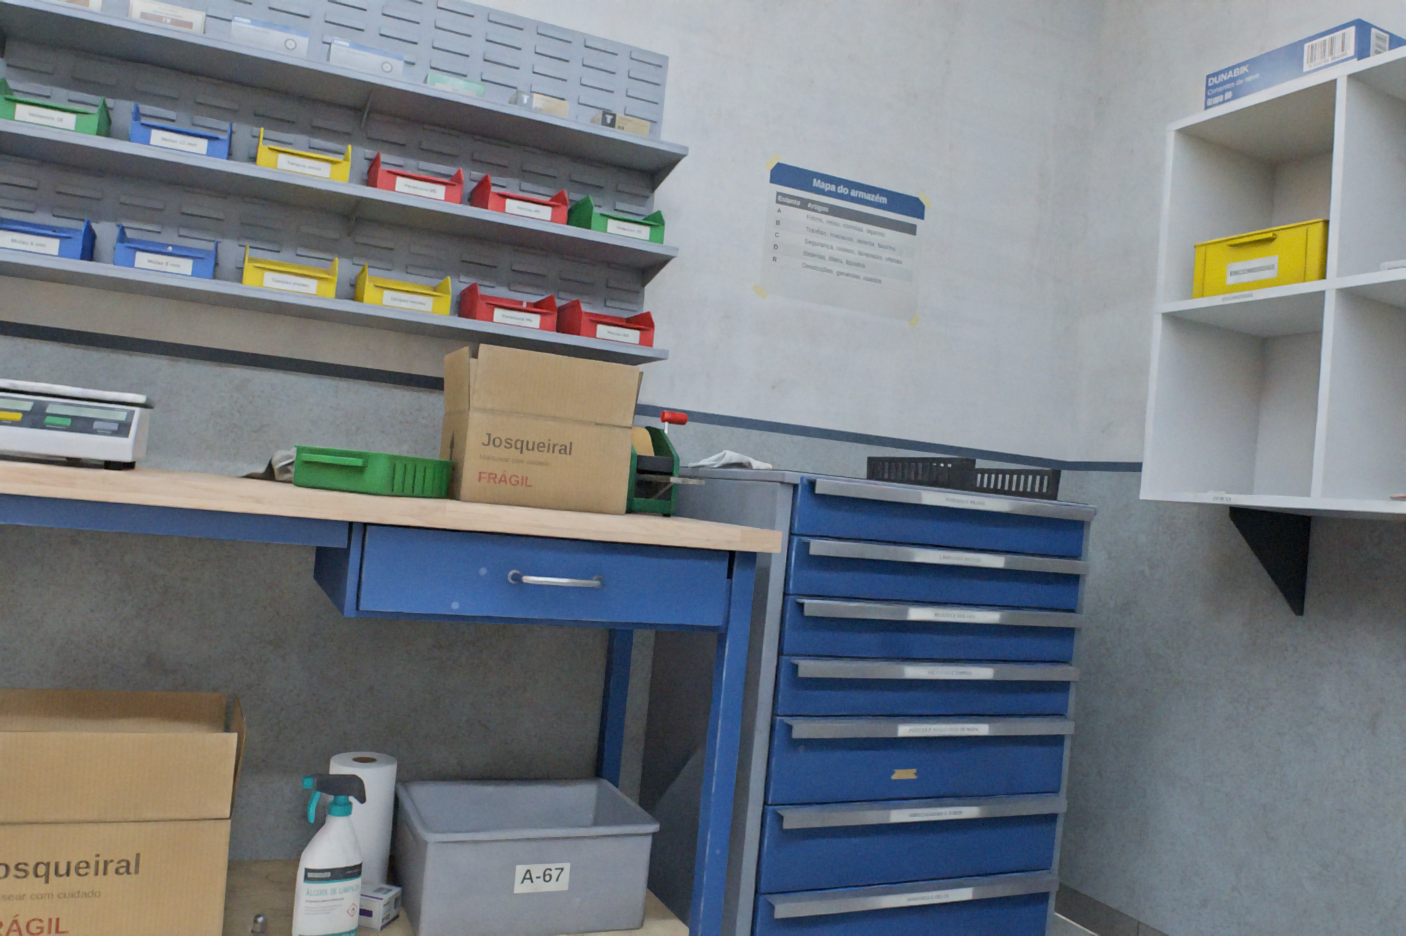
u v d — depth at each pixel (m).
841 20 2.452
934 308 2.570
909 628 1.947
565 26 2.177
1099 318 2.700
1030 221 2.692
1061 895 2.615
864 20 2.478
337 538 1.474
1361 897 1.935
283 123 1.936
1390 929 1.879
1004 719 2.032
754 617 1.879
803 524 1.851
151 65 1.836
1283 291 1.860
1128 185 2.650
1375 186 1.815
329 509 1.426
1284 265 1.902
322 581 1.775
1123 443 2.589
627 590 1.636
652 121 2.237
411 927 1.709
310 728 1.990
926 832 1.971
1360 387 1.802
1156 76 2.595
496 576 1.551
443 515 1.490
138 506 1.368
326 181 1.809
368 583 1.476
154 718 1.728
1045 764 2.088
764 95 2.370
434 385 2.078
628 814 1.909
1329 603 2.062
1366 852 1.938
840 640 1.886
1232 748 2.226
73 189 1.790
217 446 1.916
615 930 1.782
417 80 2.036
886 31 2.504
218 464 1.917
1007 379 2.666
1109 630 2.569
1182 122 2.100
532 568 1.573
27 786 1.416
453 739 2.103
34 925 1.425
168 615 1.885
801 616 1.852
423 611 1.508
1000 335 2.655
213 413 1.912
